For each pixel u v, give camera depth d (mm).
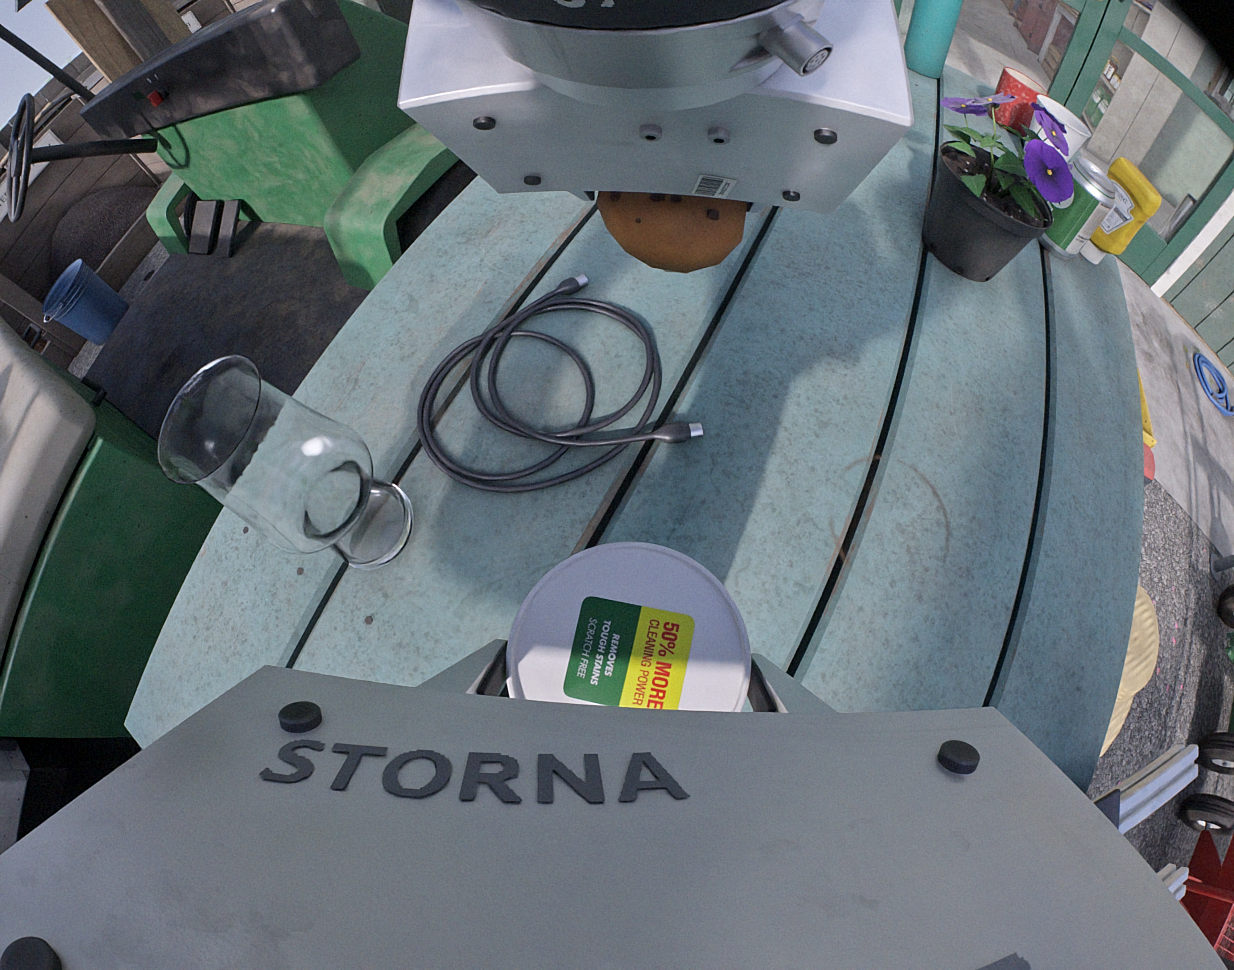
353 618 346
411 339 393
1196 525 706
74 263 1465
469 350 374
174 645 374
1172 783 161
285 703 68
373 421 380
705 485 321
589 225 391
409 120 832
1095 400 266
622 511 328
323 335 968
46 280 1870
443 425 366
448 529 347
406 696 72
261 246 1120
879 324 322
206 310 1099
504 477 342
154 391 1067
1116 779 674
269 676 76
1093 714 222
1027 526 266
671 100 74
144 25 625
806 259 346
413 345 391
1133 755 669
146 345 1136
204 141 799
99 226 1748
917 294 339
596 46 54
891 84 60
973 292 311
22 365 522
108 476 591
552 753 59
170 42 744
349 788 51
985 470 282
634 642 135
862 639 280
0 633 491
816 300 336
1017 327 296
